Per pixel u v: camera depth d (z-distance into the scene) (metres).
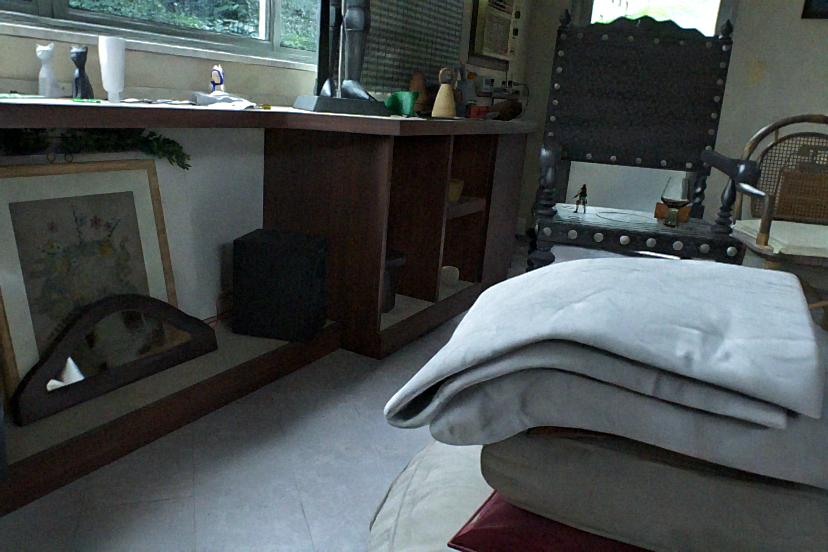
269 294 1.899
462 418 0.814
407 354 2.147
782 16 3.358
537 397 0.774
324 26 1.829
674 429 0.722
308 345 1.984
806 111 3.387
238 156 2.051
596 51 2.402
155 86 1.715
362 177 1.974
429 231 2.368
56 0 1.511
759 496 0.761
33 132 1.428
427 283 2.415
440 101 2.226
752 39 3.443
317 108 1.859
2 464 1.159
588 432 0.806
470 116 2.608
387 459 1.519
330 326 2.088
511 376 0.793
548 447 0.864
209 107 1.604
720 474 0.781
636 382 0.726
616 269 0.947
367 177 1.965
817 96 3.351
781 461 0.674
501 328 0.809
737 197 2.338
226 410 1.684
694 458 0.803
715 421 0.706
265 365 1.819
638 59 2.386
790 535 0.738
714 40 2.343
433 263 2.386
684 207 2.293
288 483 1.396
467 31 3.271
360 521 1.291
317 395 1.808
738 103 3.533
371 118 1.816
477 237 2.677
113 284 1.577
